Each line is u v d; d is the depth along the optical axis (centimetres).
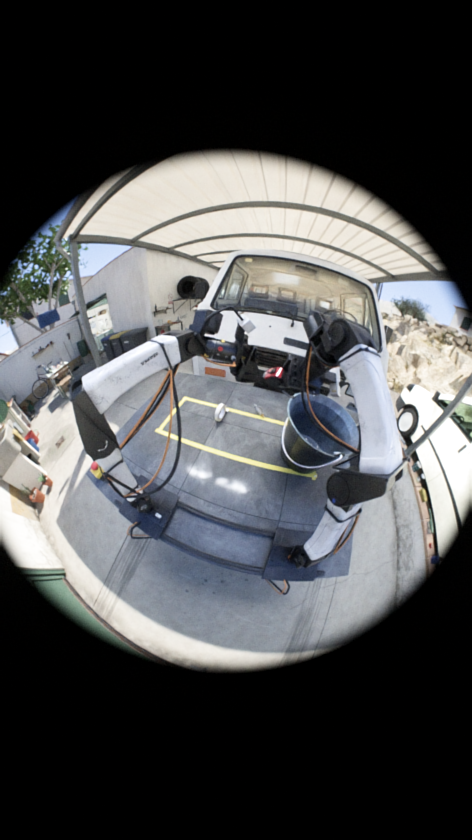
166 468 54.4
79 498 82.1
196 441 65.2
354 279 54.7
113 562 49.4
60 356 264.1
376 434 11.8
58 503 66.0
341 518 14.8
